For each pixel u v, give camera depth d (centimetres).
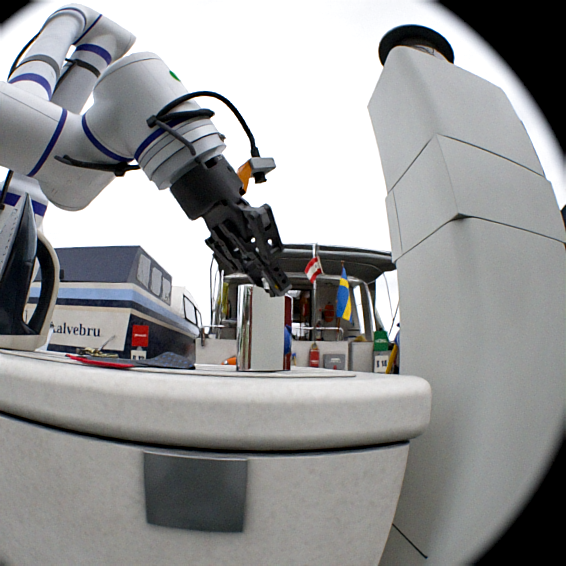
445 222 33.9
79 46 55.9
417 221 41.6
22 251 40.7
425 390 23.6
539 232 30.1
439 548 24.1
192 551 21.9
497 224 30.4
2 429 23.9
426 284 39.6
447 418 31.0
